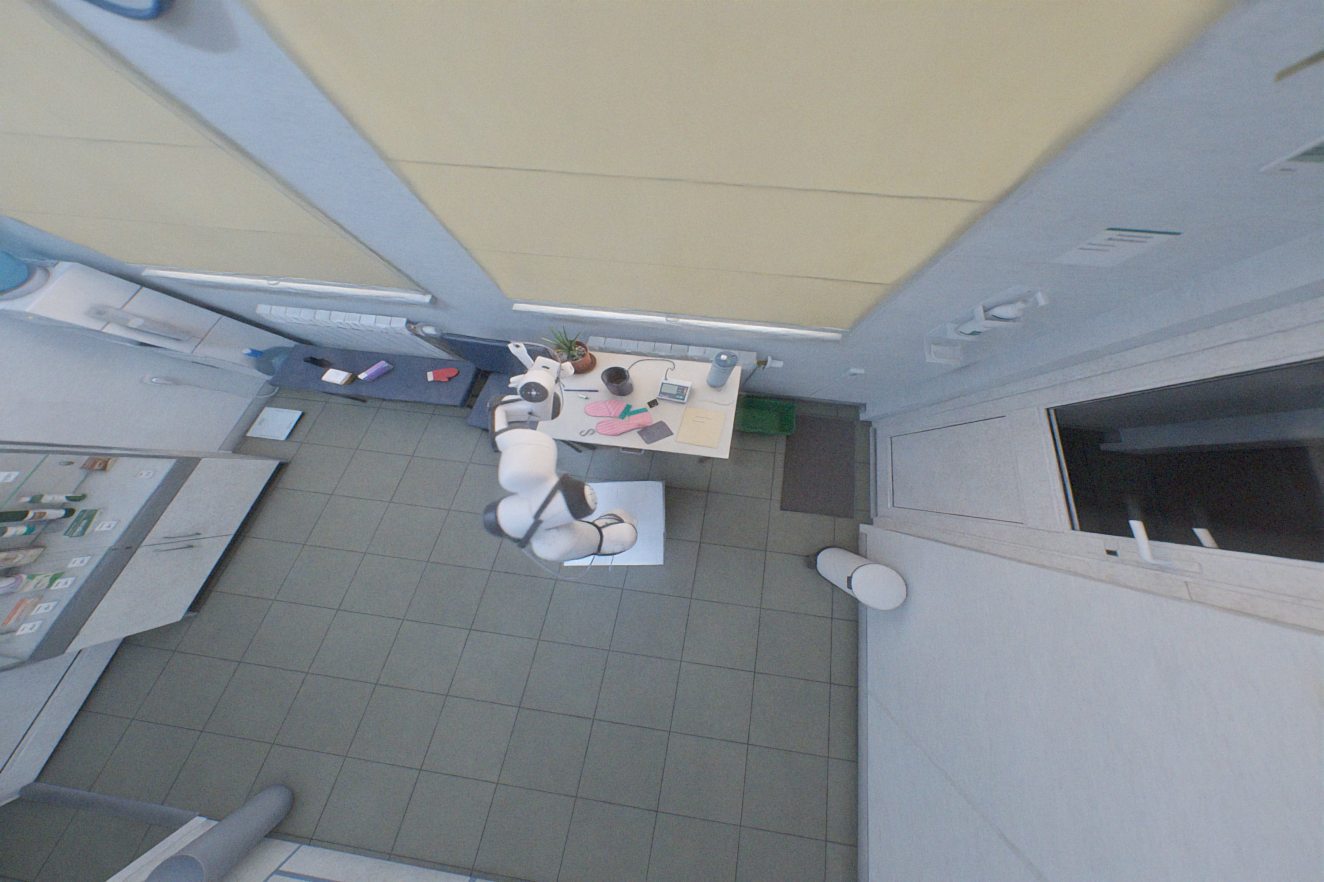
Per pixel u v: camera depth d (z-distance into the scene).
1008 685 0.888
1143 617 0.673
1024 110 0.437
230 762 1.399
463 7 0.402
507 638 1.544
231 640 1.556
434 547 1.688
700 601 1.586
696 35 0.402
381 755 1.400
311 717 1.449
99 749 1.420
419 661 1.516
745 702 1.447
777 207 0.631
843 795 1.336
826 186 0.578
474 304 1.217
